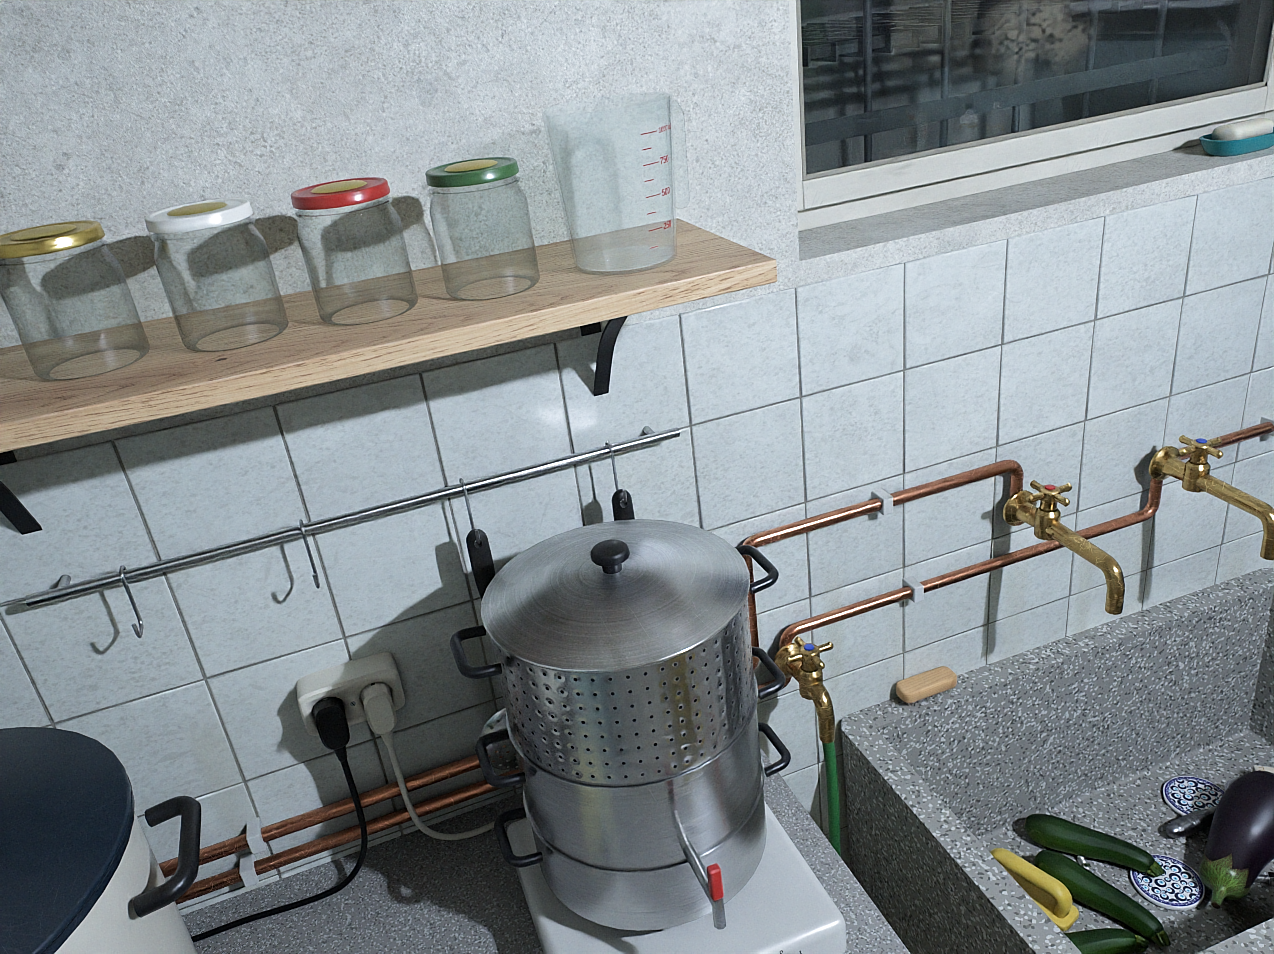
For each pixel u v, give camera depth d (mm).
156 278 959
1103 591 1618
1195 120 1463
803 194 1287
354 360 814
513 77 1002
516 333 854
